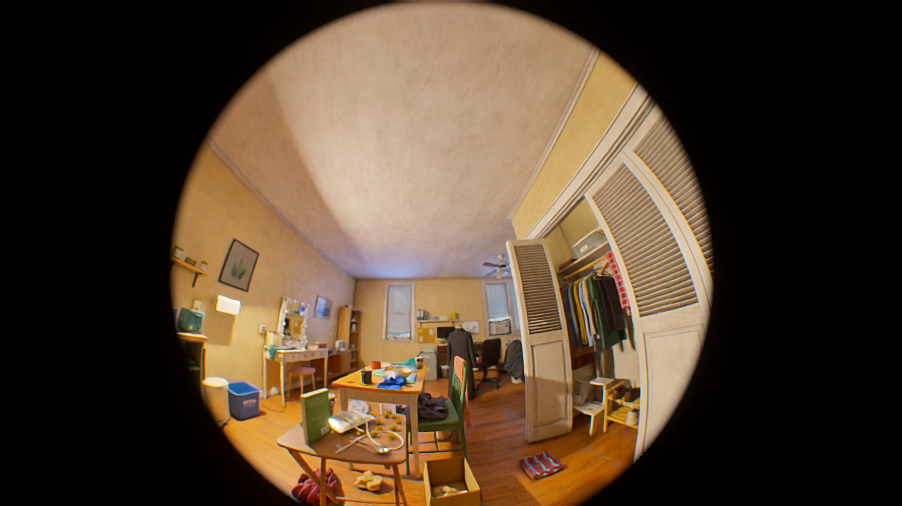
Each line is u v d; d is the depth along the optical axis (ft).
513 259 4.954
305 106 2.258
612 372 3.462
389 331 13.428
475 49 1.663
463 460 2.173
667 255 1.270
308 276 8.151
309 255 8.247
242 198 3.504
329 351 7.790
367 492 1.437
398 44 1.521
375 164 4.470
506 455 2.594
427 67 2.062
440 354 12.832
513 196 5.980
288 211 5.636
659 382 1.059
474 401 6.457
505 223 7.712
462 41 1.518
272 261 5.459
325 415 1.359
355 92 2.352
